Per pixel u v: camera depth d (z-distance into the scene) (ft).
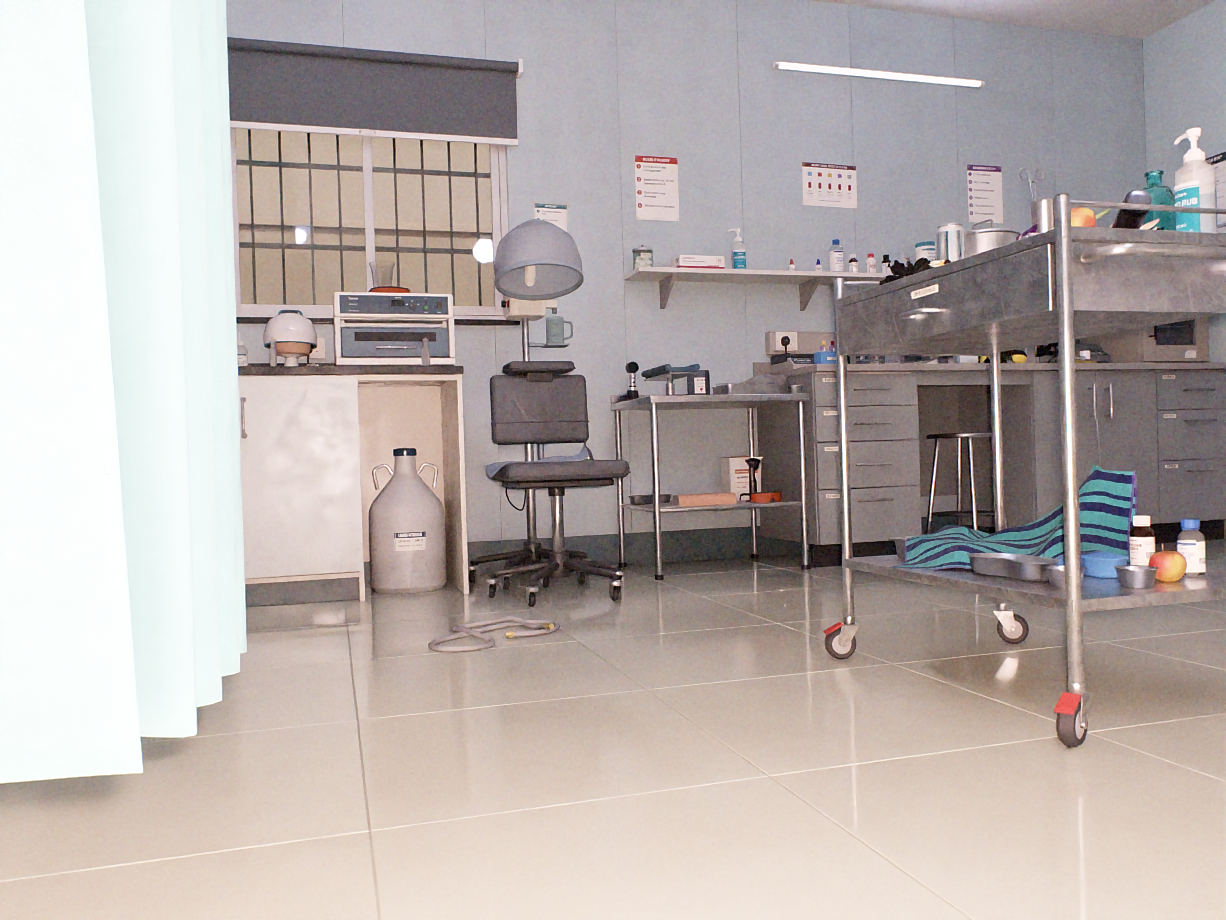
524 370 12.012
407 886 3.755
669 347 14.771
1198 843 3.921
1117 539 6.563
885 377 13.631
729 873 3.780
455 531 12.587
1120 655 7.395
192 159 2.608
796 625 9.100
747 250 15.150
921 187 16.058
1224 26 15.809
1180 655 7.326
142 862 4.076
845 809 4.413
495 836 4.227
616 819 4.380
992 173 16.456
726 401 12.938
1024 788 4.610
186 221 2.594
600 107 14.473
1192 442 15.203
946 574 6.450
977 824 4.190
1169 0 15.887
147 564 2.300
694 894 3.610
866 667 7.257
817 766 5.023
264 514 11.236
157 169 2.270
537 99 14.198
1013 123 16.585
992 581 6.052
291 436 11.325
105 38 2.252
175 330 2.292
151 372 2.280
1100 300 5.377
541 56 14.218
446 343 12.074
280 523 11.286
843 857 3.895
